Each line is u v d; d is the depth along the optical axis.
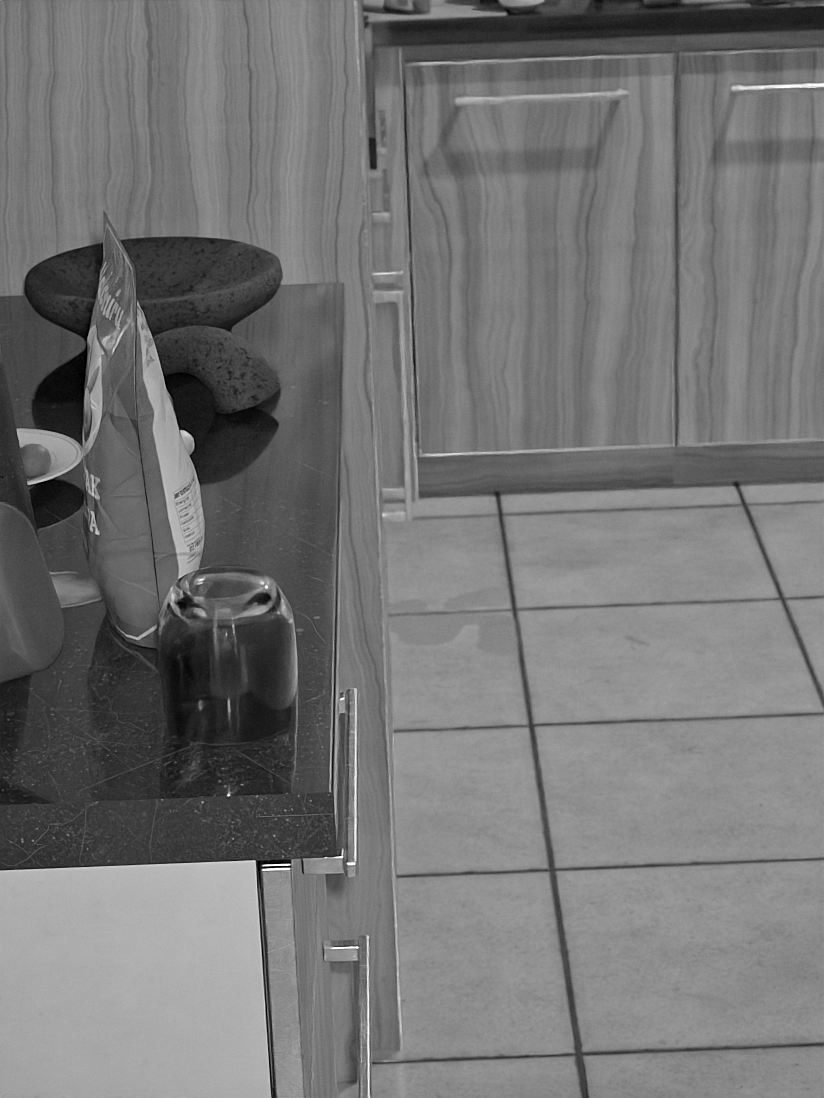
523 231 4.052
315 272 2.373
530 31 3.915
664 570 3.902
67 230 2.355
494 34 3.916
